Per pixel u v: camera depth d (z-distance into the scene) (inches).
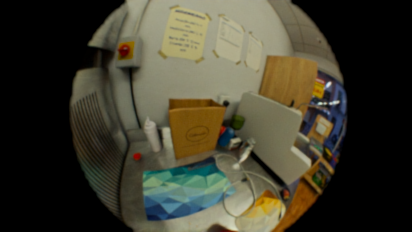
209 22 10.44
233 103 24.31
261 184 8.94
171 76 13.32
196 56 13.47
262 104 13.46
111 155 5.52
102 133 4.73
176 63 12.58
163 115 15.99
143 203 4.14
